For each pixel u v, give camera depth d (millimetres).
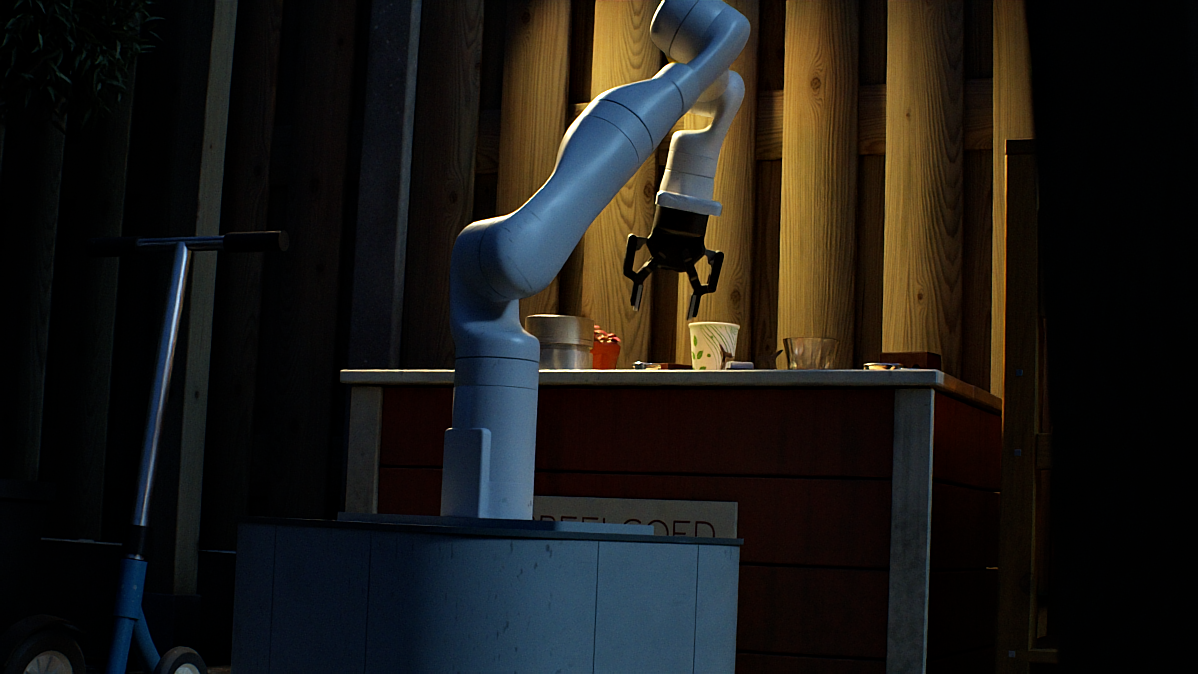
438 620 1595
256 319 3330
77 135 3623
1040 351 2147
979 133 2810
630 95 1983
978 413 2439
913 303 2804
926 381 2153
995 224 2764
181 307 2479
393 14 3257
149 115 3508
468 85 3199
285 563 1734
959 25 2829
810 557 2216
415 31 3246
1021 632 2093
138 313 3451
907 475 2166
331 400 3242
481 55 3205
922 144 2831
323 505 3214
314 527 1709
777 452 2253
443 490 1859
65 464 3483
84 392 3485
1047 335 759
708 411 2299
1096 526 766
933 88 2835
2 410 3574
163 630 3103
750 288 2926
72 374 3504
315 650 1687
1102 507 763
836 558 2202
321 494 3218
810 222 2894
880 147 2877
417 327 3178
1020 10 2790
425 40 3251
